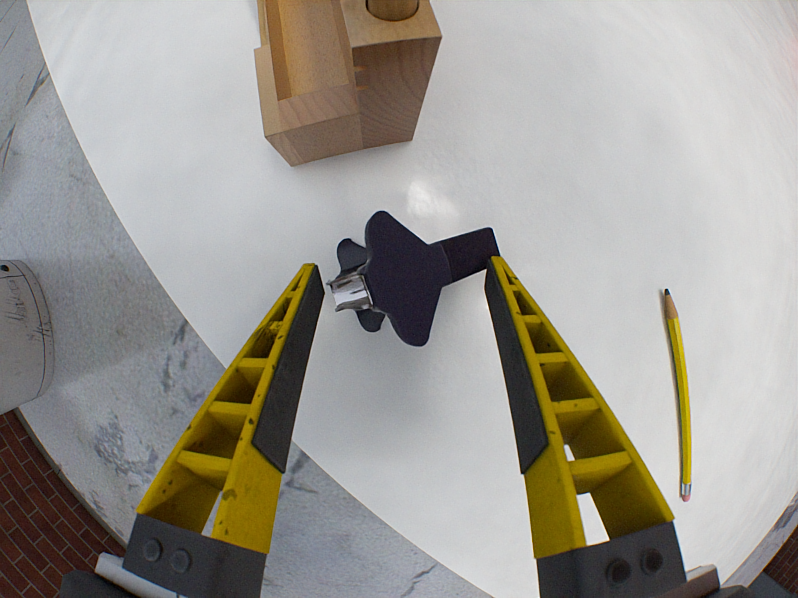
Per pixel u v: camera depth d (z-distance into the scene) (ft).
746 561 0.670
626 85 0.387
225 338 0.416
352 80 0.264
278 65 0.300
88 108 0.350
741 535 0.601
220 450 0.218
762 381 0.489
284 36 0.345
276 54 0.295
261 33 0.295
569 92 0.388
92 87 0.344
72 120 0.350
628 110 0.394
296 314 0.283
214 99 0.370
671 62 0.379
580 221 0.416
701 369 0.464
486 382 0.440
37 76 0.322
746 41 0.363
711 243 0.431
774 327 0.470
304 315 0.299
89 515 3.209
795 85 0.378
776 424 0.522
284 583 0.488
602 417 0.181
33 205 0.367
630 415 0.464
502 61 0.379
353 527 0.470
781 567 3.138
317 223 0.402
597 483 0.177
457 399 0.442
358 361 0.428
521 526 0.484
